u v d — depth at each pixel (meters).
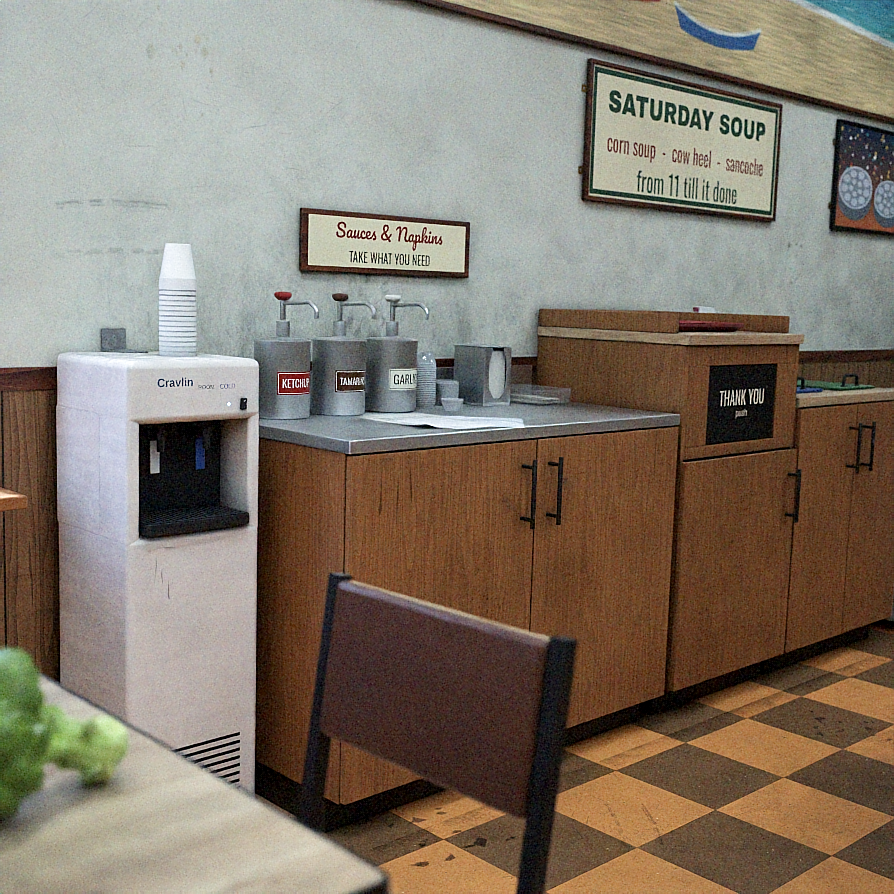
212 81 2.831
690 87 4.085
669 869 2.550
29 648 2.673
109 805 1.061
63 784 1.102
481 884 2.460
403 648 1.451
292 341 2.829
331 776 2.622
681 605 3.397
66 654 2.642
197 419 2.486
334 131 3.092
